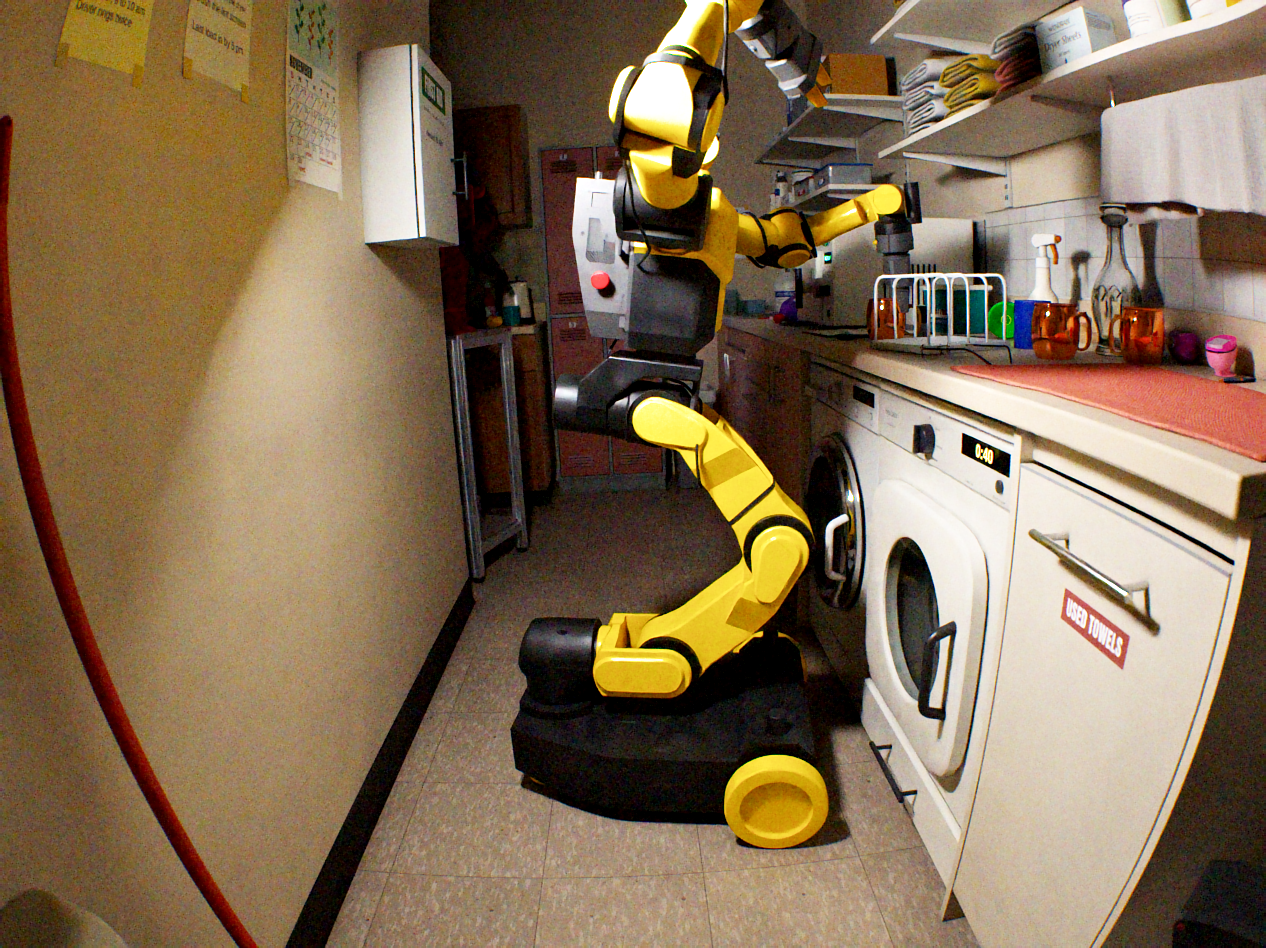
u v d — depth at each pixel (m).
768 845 1.311
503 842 1.374
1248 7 0.485
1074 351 1.197
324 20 1.320
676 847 1.343
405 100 1.562
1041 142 1.579
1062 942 0.649
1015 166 1.808
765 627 2.279
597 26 3.720
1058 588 0.788
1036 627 0.839
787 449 2.389
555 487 4.101
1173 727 0.539
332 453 1.415
